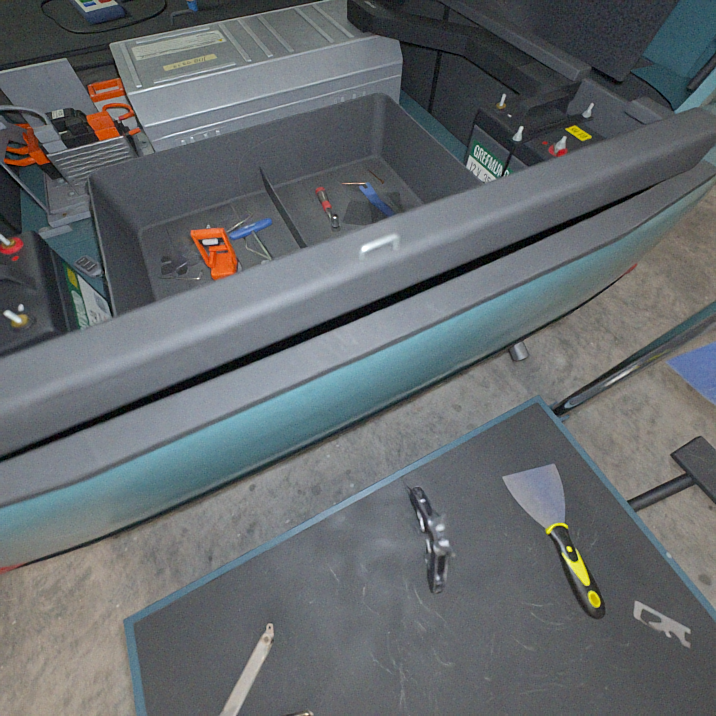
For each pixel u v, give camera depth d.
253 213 0.771
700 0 0.602
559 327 1.098
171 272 0.687
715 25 0.595
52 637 0.732
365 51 0.785
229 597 0.514
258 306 0.322
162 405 0.346
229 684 0.467
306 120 0.737
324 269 0.341
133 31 0.907
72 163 0.708
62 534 0.402
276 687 0.465
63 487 0.320
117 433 0.332
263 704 0.457
